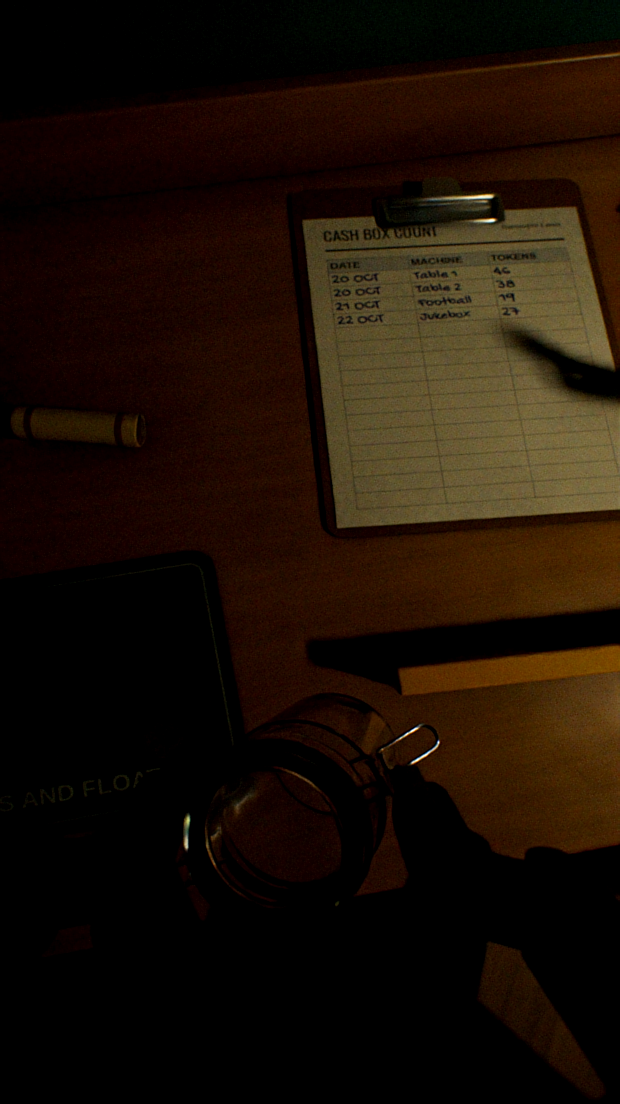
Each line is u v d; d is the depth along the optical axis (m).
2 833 0.308
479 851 0.116
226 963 0.084
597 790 0.322
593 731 0.329
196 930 0.084
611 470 0.361
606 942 0.091
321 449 0.361
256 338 0.381
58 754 0.316
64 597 0.337
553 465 0.361
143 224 0.400
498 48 0.355
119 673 0.326
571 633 0.341
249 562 0.347
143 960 0.078
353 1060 0.065
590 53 0.353
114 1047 0.070
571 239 0.399
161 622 0.335
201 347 0.379
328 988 0.080
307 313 0.383
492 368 0.376
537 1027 0.326
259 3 0.305
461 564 0.349
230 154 0.382
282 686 0.331
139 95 0.339
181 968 0.075
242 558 0.347
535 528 0.355
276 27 0.320
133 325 0.382
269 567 0.346
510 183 0.410
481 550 0.352
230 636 0.337
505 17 0.336
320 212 0.401
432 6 0.322
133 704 0.324
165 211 0.402
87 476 0.357
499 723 0.329
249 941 0.089
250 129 0.365
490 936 0.111
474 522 0.352
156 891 0.094
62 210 0.401
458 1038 0.073
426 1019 0.068
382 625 0.340
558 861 0.111
